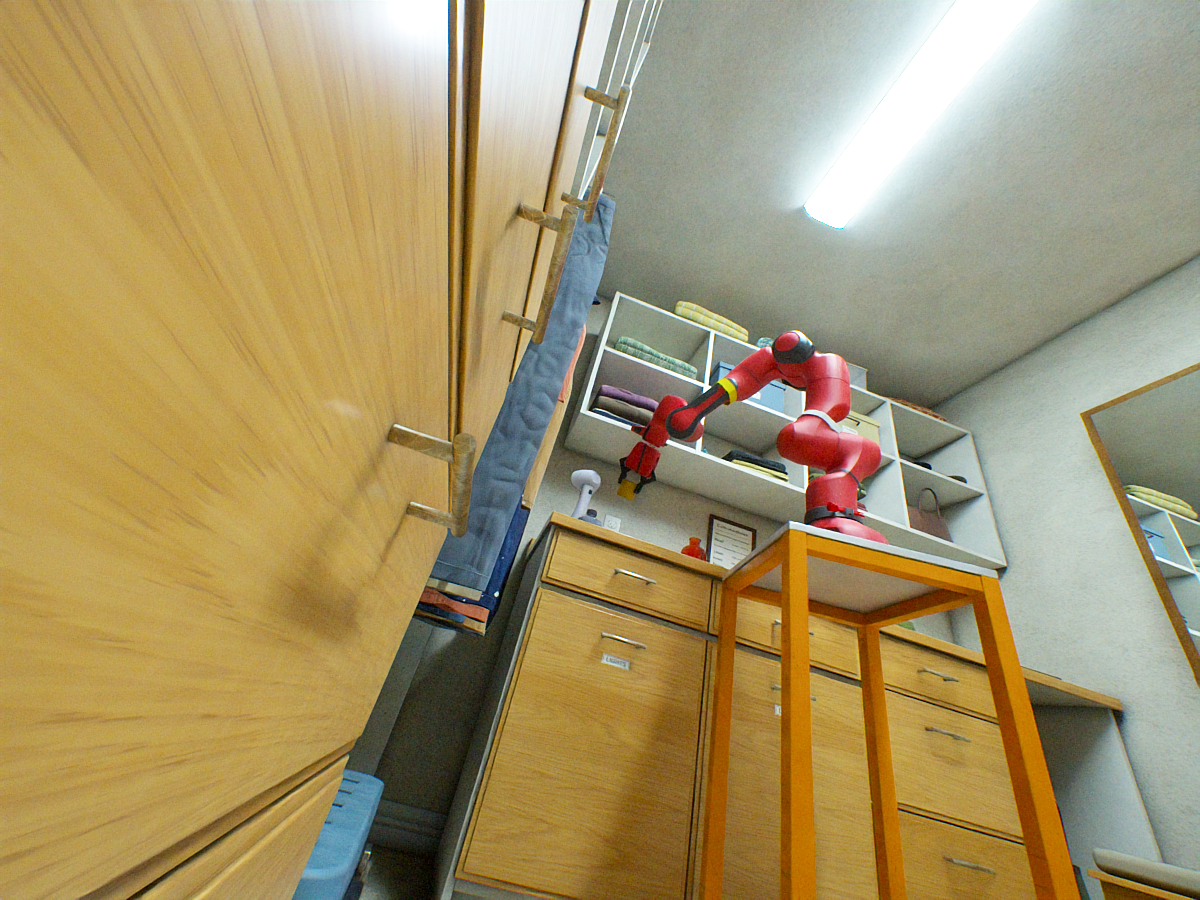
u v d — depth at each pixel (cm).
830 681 129.0
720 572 133.7
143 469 7.4
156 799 11.2
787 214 195.3
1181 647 143.4
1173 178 155.6
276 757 19.2
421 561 39.6
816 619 136.7
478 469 73.4
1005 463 215.8
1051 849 61.2
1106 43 133.7
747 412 208.1
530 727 103.9
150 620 8.7
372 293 13.0
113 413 6.5
